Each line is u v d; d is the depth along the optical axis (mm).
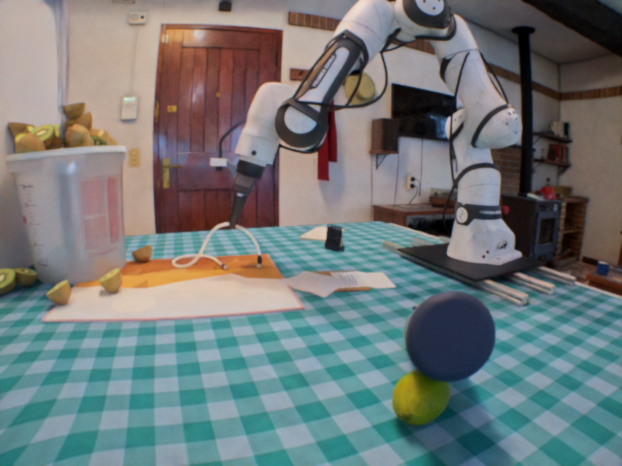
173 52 2037
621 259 2593
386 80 717
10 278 546
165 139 2149
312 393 372
